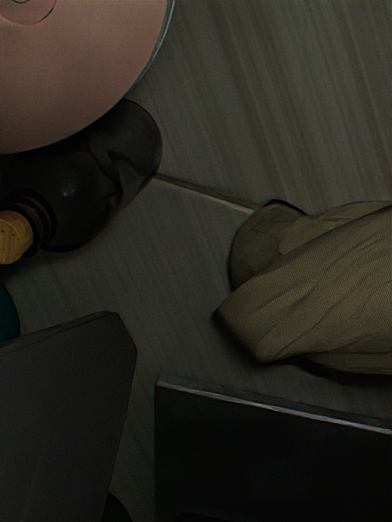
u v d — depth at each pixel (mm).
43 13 131
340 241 282
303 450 386
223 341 372
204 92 313
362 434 377
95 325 130
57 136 152
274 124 317
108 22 135
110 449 133
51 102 144
